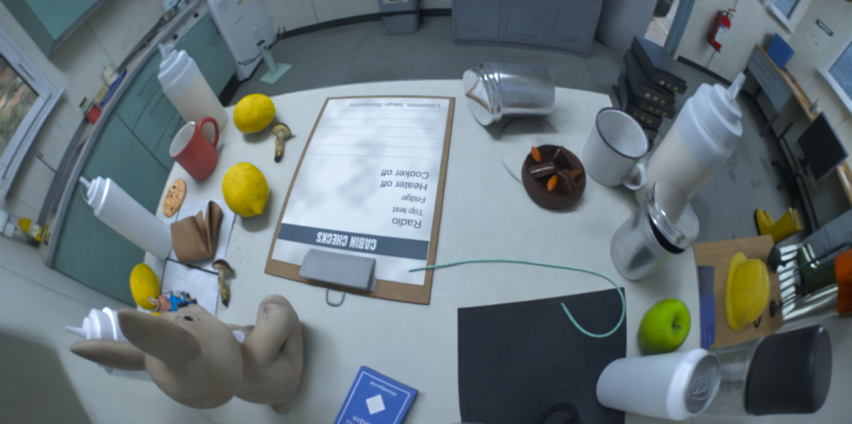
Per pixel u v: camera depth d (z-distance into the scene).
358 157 0.429
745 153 1.236
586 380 0.271
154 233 0.336
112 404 0.096
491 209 0.384
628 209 0.367
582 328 0.302
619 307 0.308
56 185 0.422
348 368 0.304
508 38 1.605
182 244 0.339
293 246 0.373
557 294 0.328
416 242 0.366
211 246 0.366
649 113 0.349
